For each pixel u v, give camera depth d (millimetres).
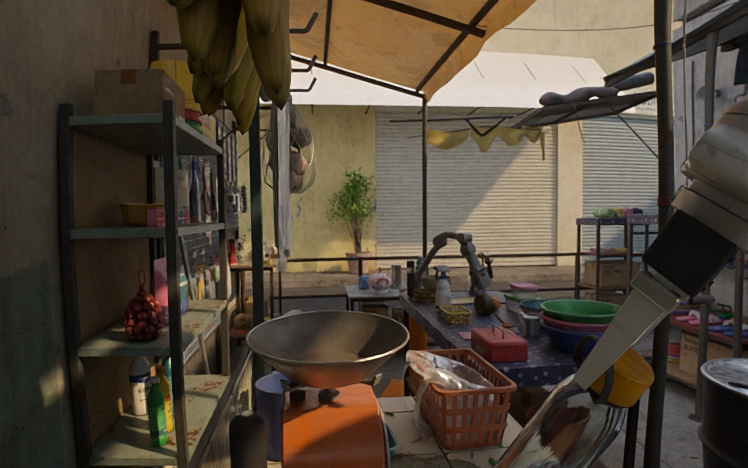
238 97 427
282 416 634
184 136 1597
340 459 613
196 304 2040
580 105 5233
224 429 756
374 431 635
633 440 1611
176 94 1590
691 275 275
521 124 5541
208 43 256
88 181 1501
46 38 1251
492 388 907
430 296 2584
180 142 1729
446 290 2344
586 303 1847
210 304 2037
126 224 1687
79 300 1424
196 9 247
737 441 1331
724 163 245
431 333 2133
